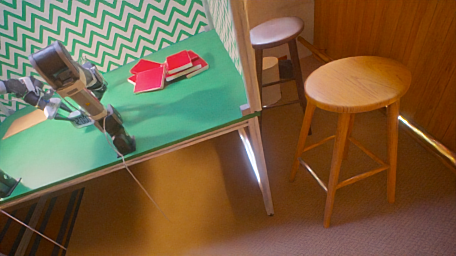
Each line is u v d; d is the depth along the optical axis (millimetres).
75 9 1362
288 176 1437
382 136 1396
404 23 1162
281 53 2173
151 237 1490
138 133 977
